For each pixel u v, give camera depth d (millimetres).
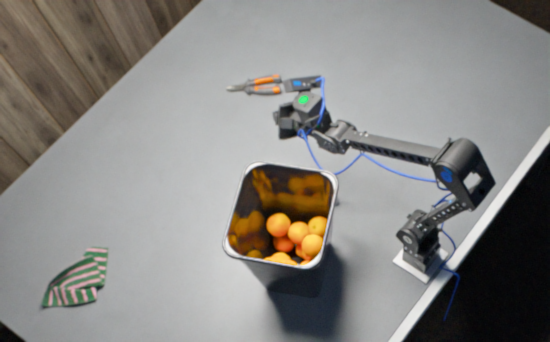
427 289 1721
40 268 1738
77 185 1822
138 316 1693
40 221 1785
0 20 1769
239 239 1495
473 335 2521
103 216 1790
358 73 1949
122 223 1783
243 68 1956
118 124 1889
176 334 1677
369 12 2026
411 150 1277
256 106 1910
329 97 1921
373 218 1788
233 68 1956
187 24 2011
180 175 1833
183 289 1718
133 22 2178
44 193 1814
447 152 1196
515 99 1918
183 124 1889
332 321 1688
